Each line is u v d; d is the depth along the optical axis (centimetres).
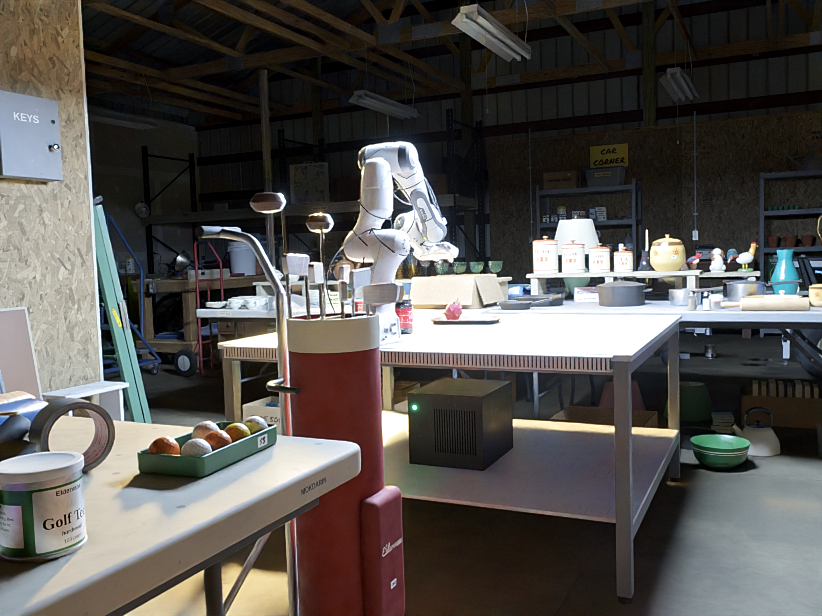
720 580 232.0
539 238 927.1
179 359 677.4
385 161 259.8
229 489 95.6
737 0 866.6
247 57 853.3
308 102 1119.9
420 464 286.2
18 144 326.1
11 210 333.1
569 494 246.1
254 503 91.8
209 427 113.3
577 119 955.1
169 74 903.1
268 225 877.4
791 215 846.1
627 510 216.3
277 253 1053.2
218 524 85.8
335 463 108.6
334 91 1099.5
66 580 69.6
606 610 215.2
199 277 720.7
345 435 165.7
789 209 825.5
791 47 843.4
